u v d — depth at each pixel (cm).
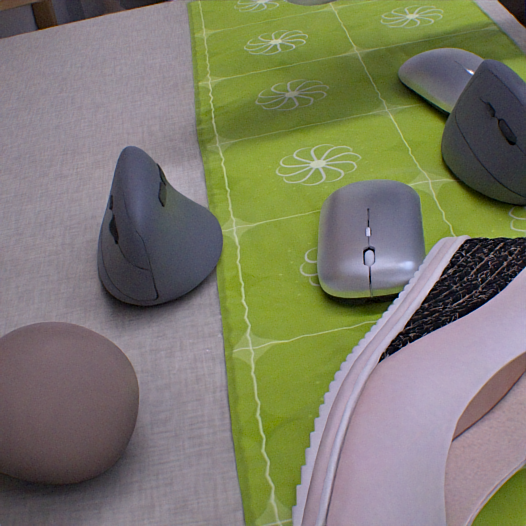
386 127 70.1
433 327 39.4
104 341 46.3
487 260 44.2
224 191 66.1
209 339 53.0
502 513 39.5
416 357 37.2
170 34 94.8
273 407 47.4
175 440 46.8
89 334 46.2
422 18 87.2
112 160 73.4
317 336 51.4
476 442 42.2
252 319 53.6
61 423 42.4
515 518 39.1
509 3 246.3
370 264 52.5
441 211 59.5
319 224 57.4
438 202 60.3
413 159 65.5
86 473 43.1
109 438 43.4
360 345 38.2
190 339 53.3
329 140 69.8
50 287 60.0
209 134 73.9
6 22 146.8
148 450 46.5
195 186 67.7
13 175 74.3
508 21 83.8
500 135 57.2
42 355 44.0
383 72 78.4
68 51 96.0
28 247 64.6
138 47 93.3
